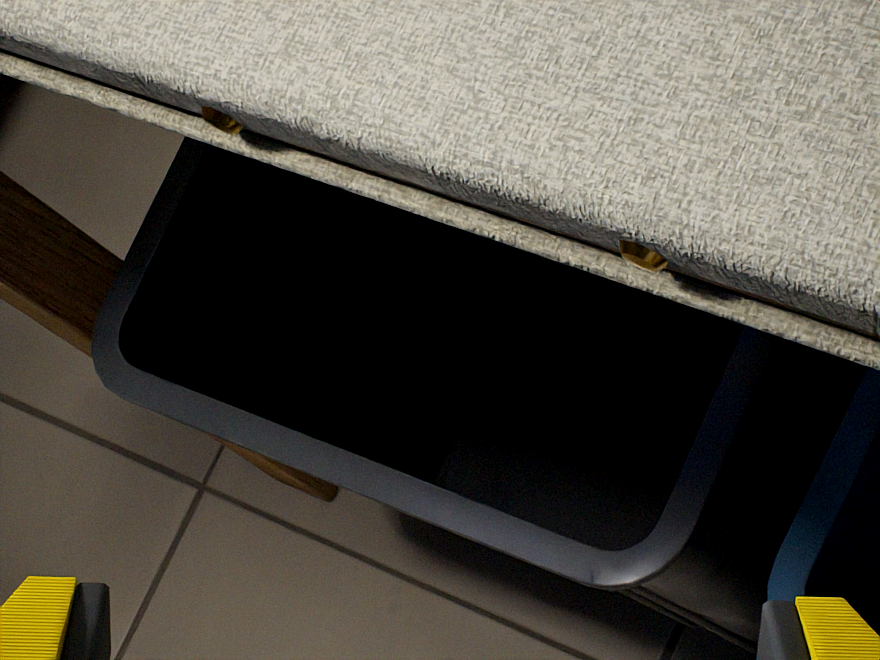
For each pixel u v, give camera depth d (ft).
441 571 4.372
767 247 1.044
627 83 1.107
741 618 3.606
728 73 1.084
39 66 1.366
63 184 5.157
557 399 4.380
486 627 4.287
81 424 4.883
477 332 4.426
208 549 4.624
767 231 1.045
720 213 1.059
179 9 1.253
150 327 3.719
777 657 0.435
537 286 4.492
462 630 4.307
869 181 1.031
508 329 4.481
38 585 0.444
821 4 1.076
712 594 3.426
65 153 5.189
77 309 3.755
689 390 4.264
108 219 5.061
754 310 1.101
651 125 1.093
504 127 1.129
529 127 1.123
